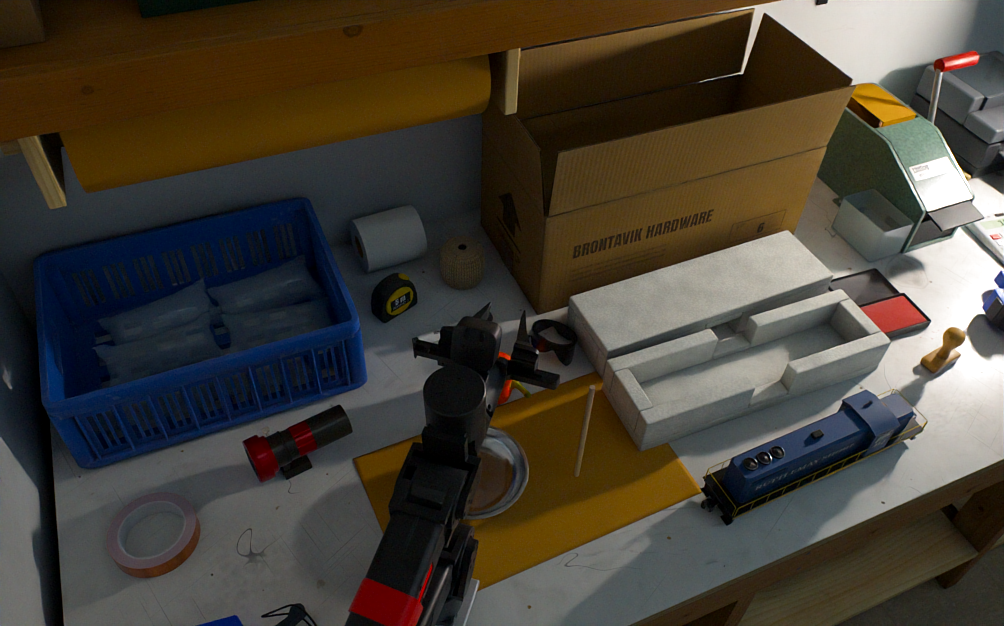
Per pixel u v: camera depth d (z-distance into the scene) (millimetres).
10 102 781
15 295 1272
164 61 814
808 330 1345
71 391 1151
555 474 1153
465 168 1470
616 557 1071
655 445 1188
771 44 1444
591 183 1196
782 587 1799
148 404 1086
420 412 1218
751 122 1240
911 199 1461
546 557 1066
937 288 1456
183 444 1161
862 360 1269
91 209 1226
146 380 1050
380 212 1400
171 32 840
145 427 1178
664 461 1176
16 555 951
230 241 1368
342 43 878
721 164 1291
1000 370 1327
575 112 1428
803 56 1381
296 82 887
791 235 1431
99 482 1113
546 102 1388
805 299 1379
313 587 1024
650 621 1050
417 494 811
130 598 1004
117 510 1085
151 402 1077
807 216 1580
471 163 1468
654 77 1451
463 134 1416
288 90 975
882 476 1176
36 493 1092
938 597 1999
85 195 1207
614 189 1228
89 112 818
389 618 729
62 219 1218
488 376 903
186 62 823
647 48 1405
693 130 1199
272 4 892
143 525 1072
